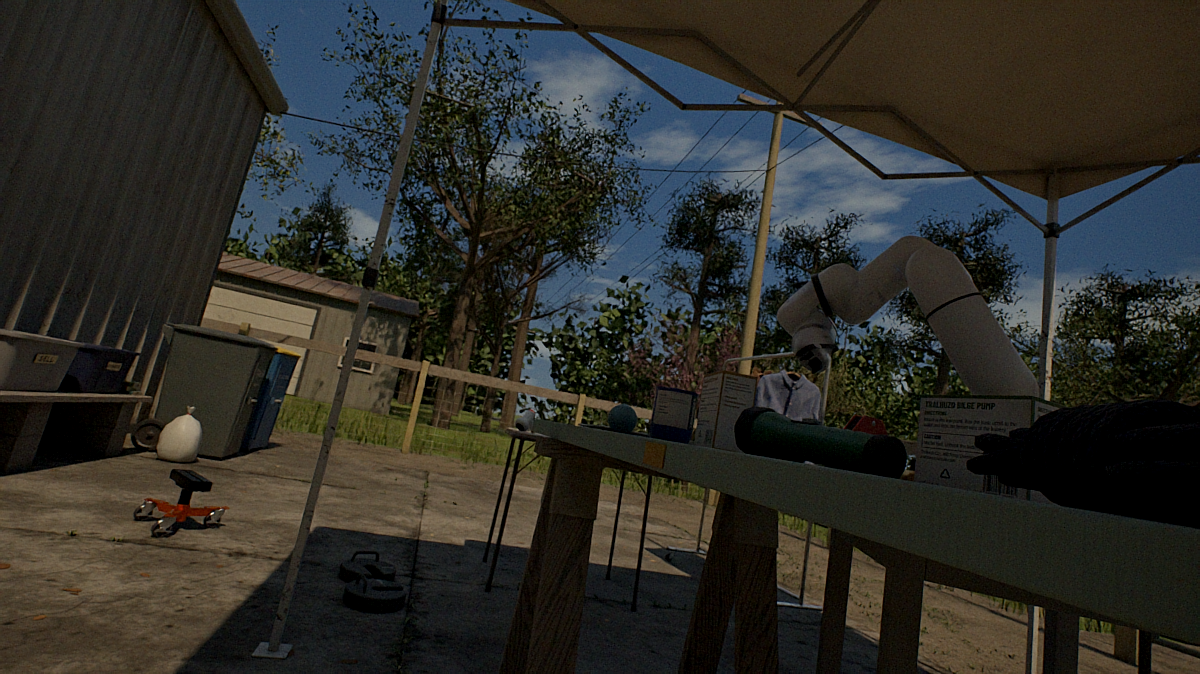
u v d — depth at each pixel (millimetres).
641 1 2177
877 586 4578
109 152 3906
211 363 4504
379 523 3428
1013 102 2404
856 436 525
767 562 1210
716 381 790
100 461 3654
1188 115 2213
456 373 8273
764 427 623
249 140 6109
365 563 2420
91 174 3813
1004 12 2068
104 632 1542
